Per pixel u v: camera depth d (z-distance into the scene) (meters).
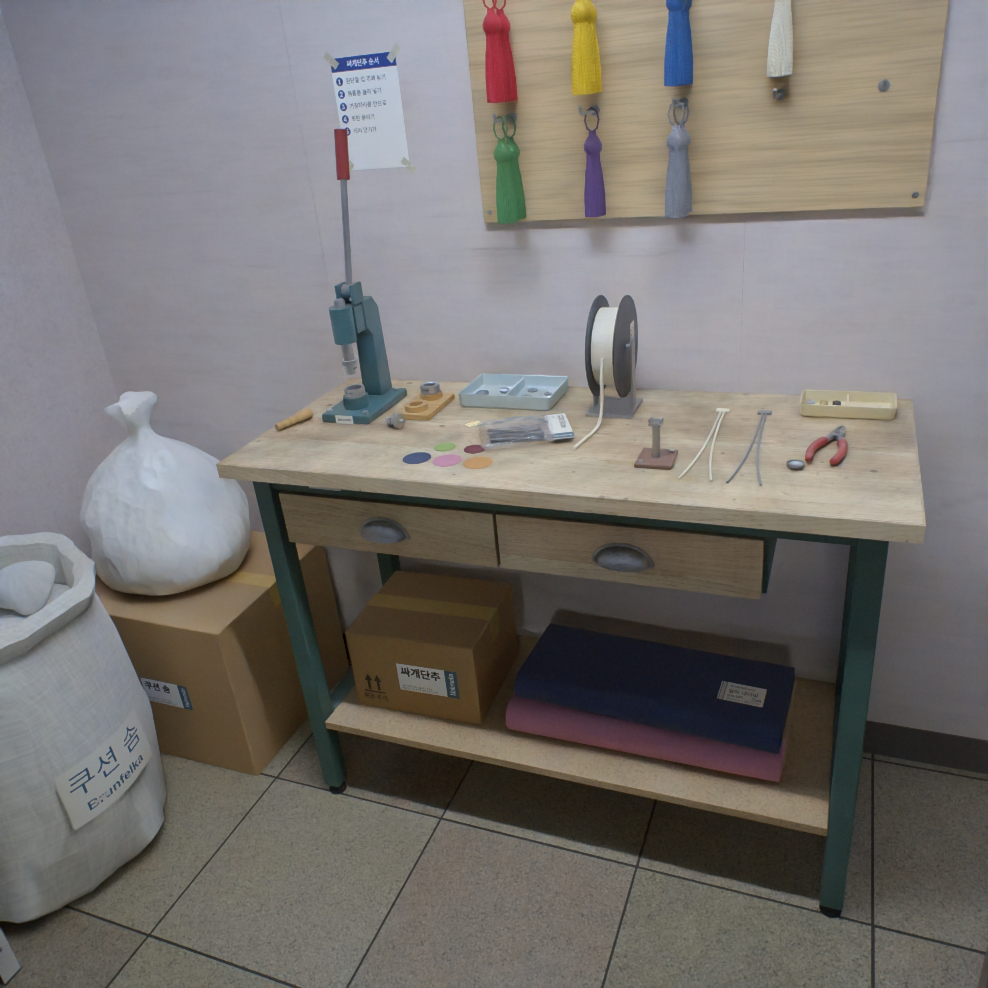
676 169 1.460
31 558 1.857
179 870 1.825
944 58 1.334
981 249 1.429
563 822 1.845
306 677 1.833
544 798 1.911
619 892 1.675
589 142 1.537
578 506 1.344
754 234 1.549
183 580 1.971
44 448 2.129
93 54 1.889
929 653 1.785
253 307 2.032
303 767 2.071
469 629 1.799
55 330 2.130
